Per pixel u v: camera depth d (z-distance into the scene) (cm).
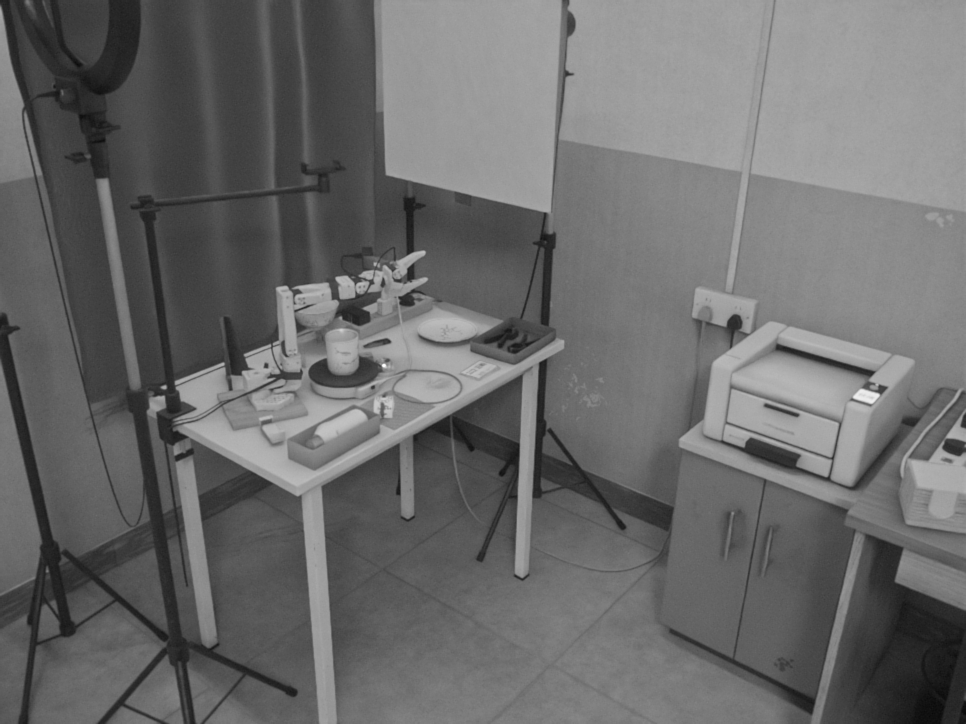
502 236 291.7
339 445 182.7
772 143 227.5
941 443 191.2
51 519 246.2
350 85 242.7
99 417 248.9
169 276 218.7
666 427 275.8
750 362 214.1
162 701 221.6
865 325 227.7
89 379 208.6
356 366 208.4
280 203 239.5
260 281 236.7
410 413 200.4
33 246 221.2
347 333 210.1
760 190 233.4
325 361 214.0
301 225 241.7
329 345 204.7
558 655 238.3
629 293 268.5
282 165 235.0
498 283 299.3
